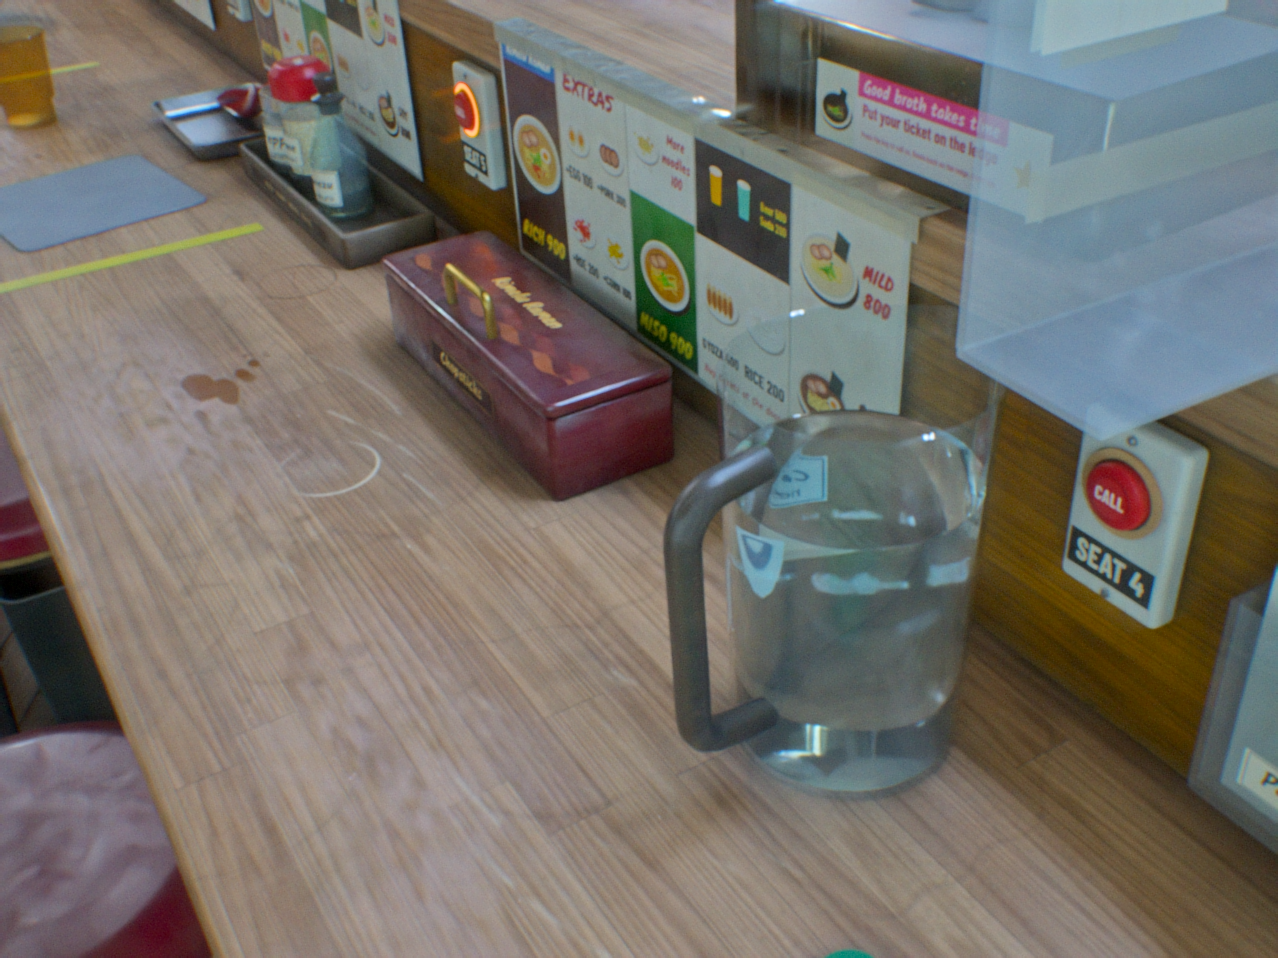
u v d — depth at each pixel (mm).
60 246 1145
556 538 754
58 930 899
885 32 616
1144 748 599
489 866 559
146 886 925
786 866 552
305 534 769
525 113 930
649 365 782
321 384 919
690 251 793
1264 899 529
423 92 1100
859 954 512
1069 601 610
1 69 1611
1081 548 570
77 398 917
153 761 622
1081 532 567
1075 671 622
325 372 933
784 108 693
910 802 578
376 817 585
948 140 601
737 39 708
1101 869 544
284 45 1377
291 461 836
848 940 521
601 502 782
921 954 514
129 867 941
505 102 954
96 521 790
